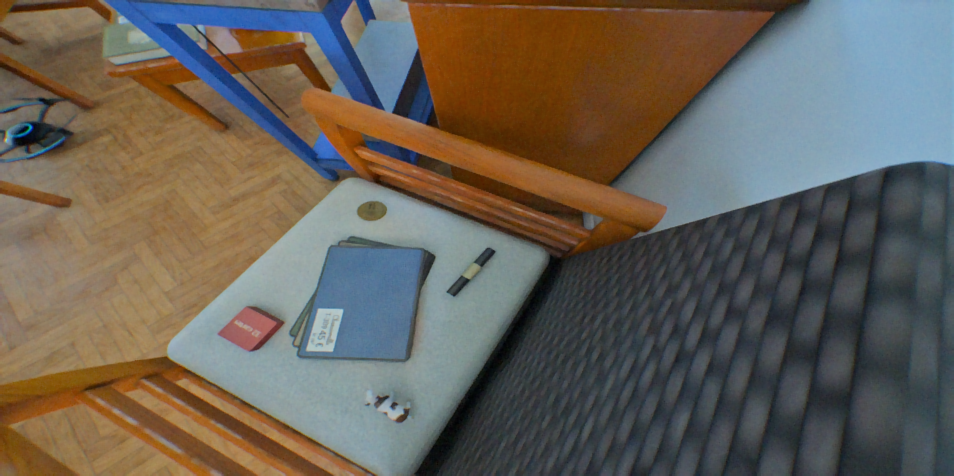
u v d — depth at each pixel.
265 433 0.718
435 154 0.372
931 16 0.211
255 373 0.394
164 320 0.827
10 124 1.122
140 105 1.167
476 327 0.420
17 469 0.234
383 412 0.345
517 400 0.301
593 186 0.333
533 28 0.347
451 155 0.362
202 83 1.221
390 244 0.464
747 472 0.105
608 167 0.672
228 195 0.998
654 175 0.566
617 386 0.190
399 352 0.382
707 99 0.433
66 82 1.218
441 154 0.367
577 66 0.399
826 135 0.274
